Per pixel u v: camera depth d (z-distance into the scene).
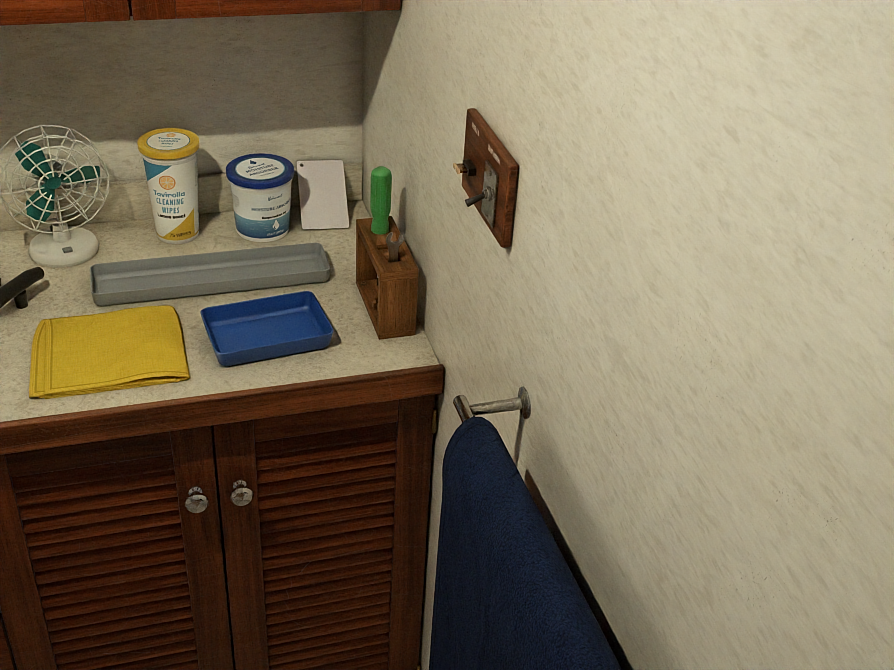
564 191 0.996
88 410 1.366
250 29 1.684
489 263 1.242
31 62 1.618
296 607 1.720
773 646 0.732
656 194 0.819
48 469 1.421
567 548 1.103
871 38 0.563
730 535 0.771
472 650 1.136
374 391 1.471
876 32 0.559
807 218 0.636
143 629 1.655
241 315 1.569
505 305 1.204
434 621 1.295
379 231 1.572
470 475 1.084
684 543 0.844
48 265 1.661
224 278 1.661
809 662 0.692
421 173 1.491
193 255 1.669
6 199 1.714
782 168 0.655
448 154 1.351
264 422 1.480
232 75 1.718
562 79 0.969
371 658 1.855
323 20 1.709
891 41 0.549
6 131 1.666
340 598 1.738
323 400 1.455
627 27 0.833
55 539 1.497
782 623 0.718
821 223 0.624
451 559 1.176
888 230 0.568
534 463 1.172
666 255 0.815
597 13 0.882
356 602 1.758
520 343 1.169
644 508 0.909
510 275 1.174
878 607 0.615
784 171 0.653
